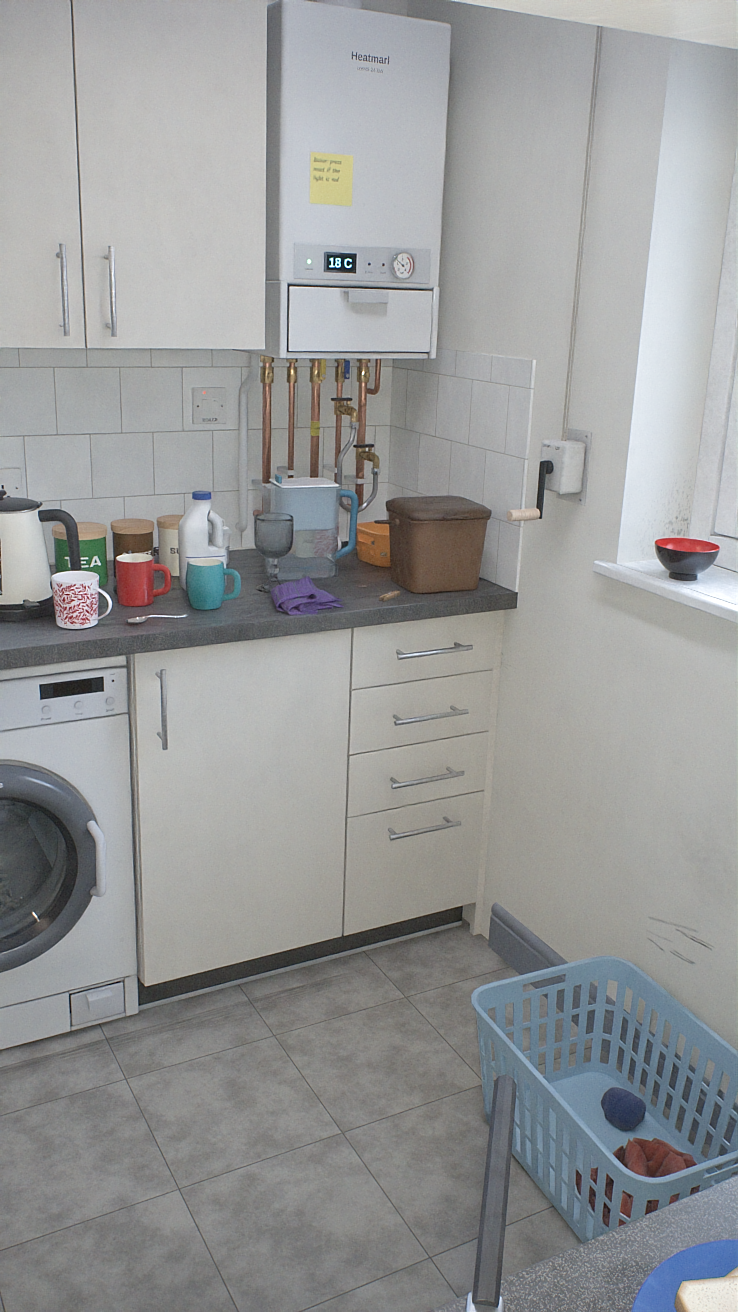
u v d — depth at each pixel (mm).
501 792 2732
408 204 2510
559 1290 779
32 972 2352
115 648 2157
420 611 2461
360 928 2692
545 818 2582
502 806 2735
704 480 2269
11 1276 1858
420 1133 2203
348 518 3008
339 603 2431
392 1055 2424
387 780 2601
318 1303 1829
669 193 2061
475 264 2568
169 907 2426
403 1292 1854
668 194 2061
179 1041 2444
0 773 2155
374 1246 1941
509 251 2451
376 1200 2039
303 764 2480
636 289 2119
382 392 2947
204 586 2317
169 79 2177
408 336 2602
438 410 2764
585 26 2157
